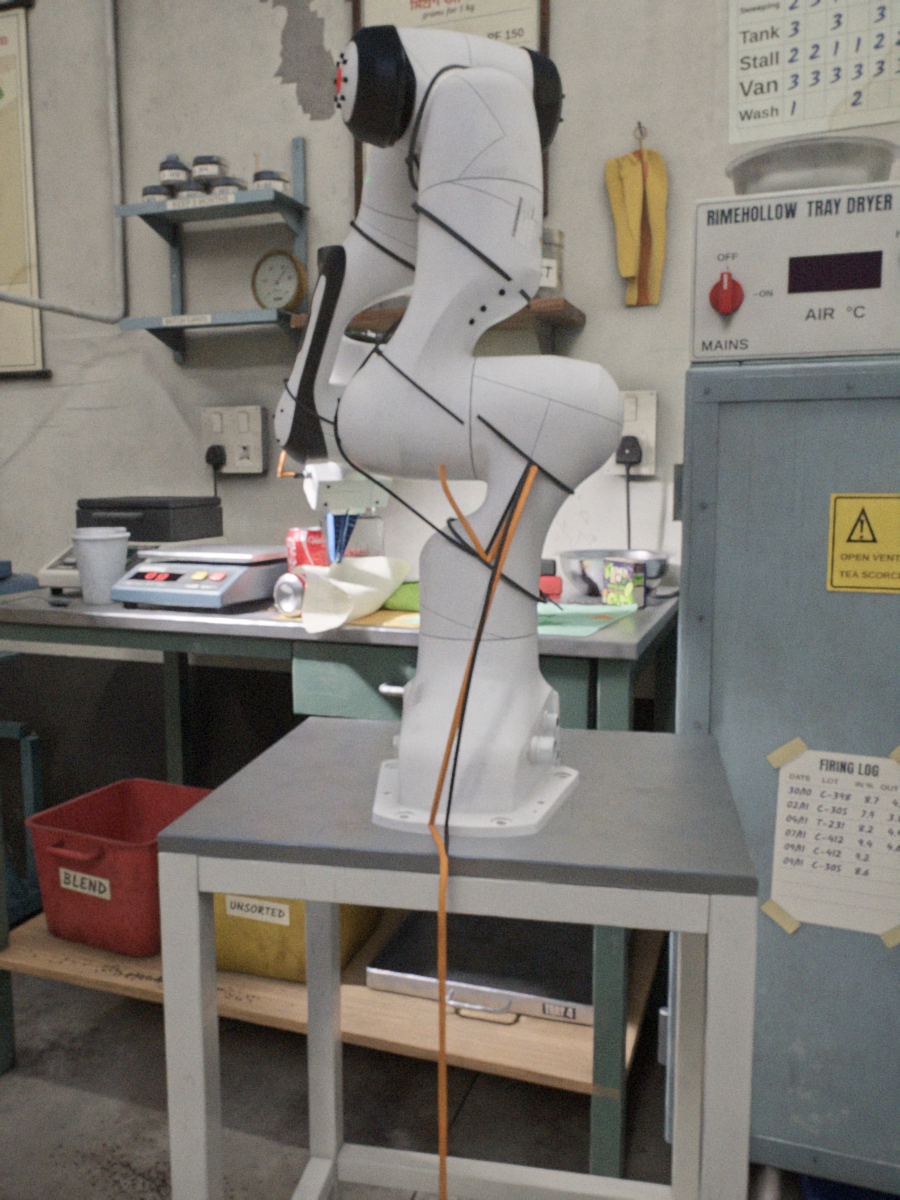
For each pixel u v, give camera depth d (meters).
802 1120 1.198
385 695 1.352
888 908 1.136
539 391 0.824
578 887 0.724
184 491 2.170
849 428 1.092
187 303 2.113
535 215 0.845
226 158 2.042
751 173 1.210
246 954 1.583
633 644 1.215
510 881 0.734
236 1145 1.512
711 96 1.711
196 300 2.105
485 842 0.762
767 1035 1.201
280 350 2.050
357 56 0.879
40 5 2.153
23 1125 1.561
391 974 1.529
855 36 1.624
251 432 2.056
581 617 1.412
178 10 2.041
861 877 1.142
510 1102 1.613
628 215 1.752
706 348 1.174
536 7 1.787
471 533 0.837
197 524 1.852
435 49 0.882
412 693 0.875
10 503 2.339
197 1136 0.810
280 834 0.781
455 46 0.891
